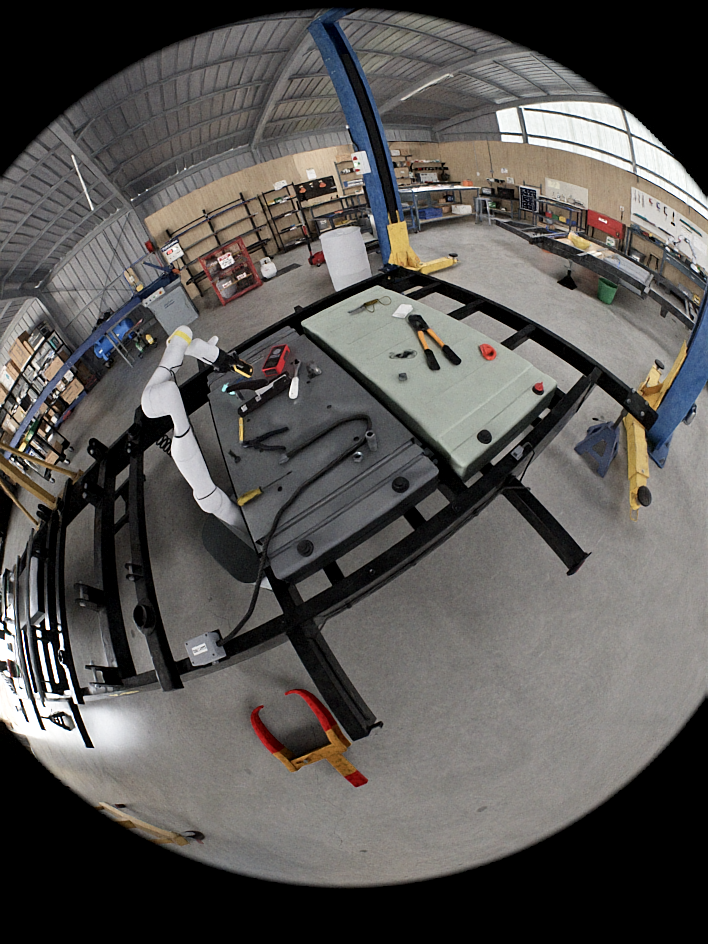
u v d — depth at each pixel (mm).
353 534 775
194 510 1652
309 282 3420
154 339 3968
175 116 1114
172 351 720
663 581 603
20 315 2413
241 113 1806
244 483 946
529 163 2900
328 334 1370
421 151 4459
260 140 3176
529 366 932
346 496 829
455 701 752
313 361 1247
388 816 368
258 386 1113
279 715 848
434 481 838
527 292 2223
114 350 4581
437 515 700
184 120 1335
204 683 976
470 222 4340
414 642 966
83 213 1892
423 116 3149
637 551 786
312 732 777
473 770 479
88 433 3020
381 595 1126
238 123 2154
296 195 4246
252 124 2372
